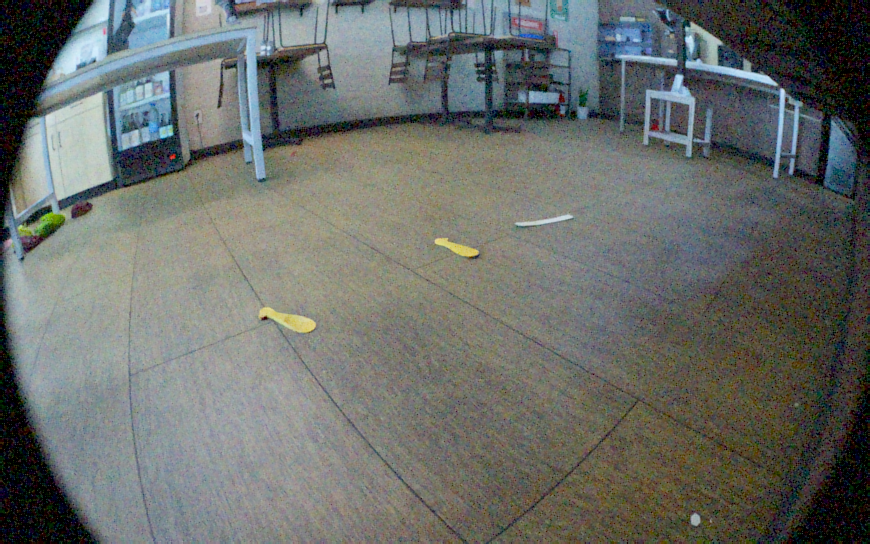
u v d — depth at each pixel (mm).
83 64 1787
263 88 3033
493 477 411
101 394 471
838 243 1059
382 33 3358
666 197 1449
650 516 331
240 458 418
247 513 346
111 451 373
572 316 706
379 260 935
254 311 735
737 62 2832
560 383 550
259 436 456
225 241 1085
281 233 1120
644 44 4020
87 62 1789
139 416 449
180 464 389
